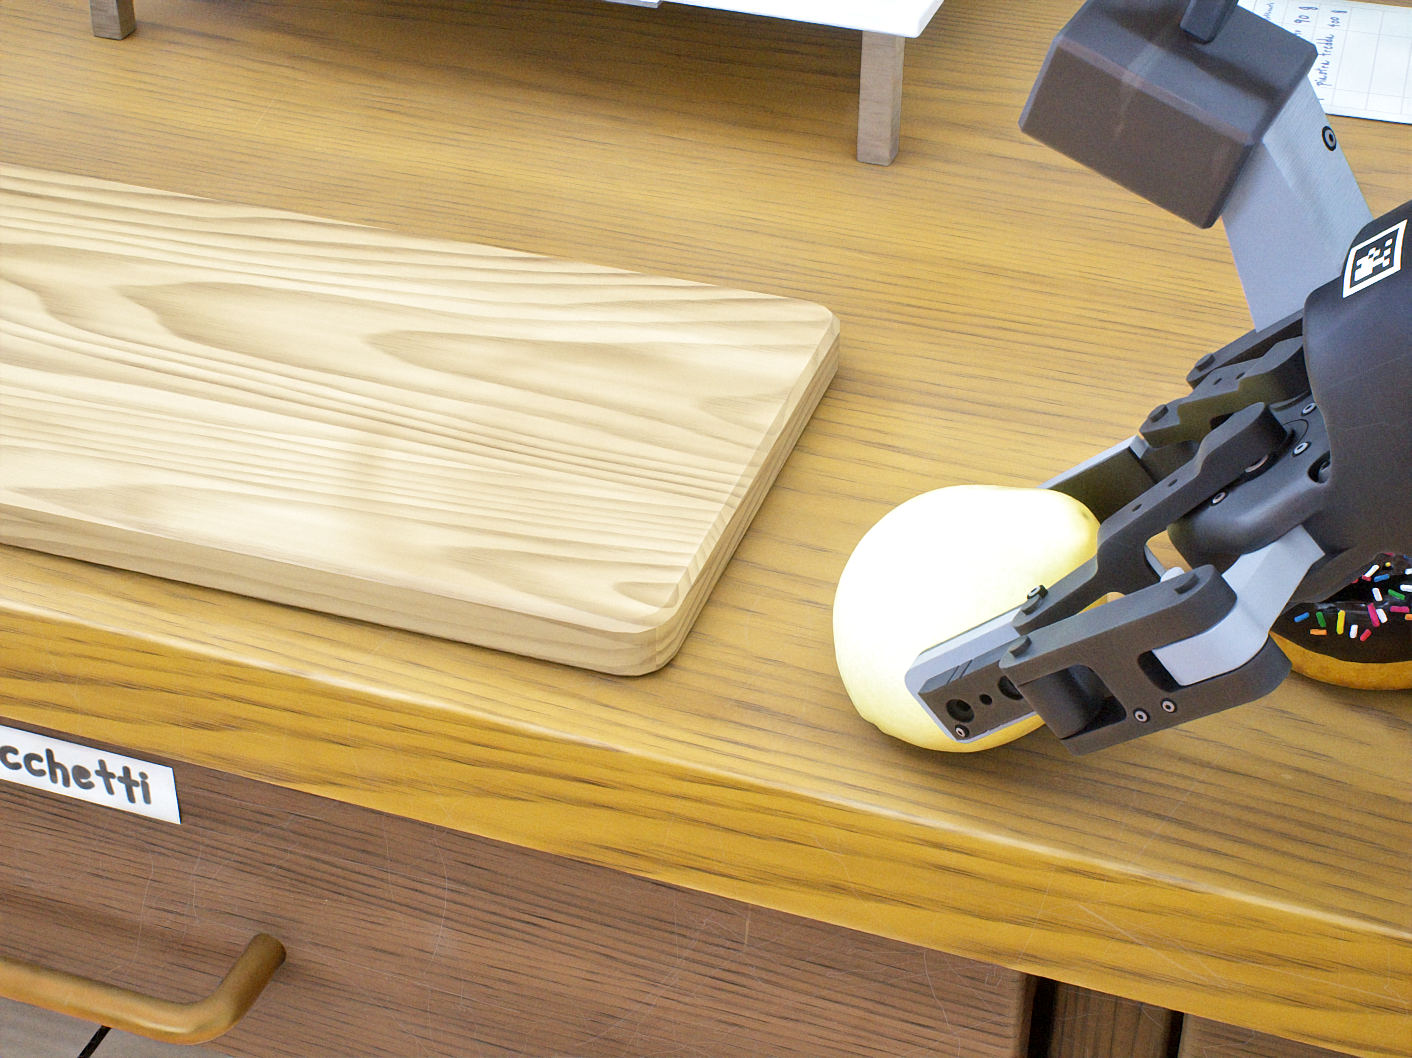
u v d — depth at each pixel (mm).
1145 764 585
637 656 604
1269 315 479
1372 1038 557
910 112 878
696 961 633
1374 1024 555
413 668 613
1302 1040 565
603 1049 664
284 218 769
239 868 674
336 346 706
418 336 711
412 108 877
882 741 591
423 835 642
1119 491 575
